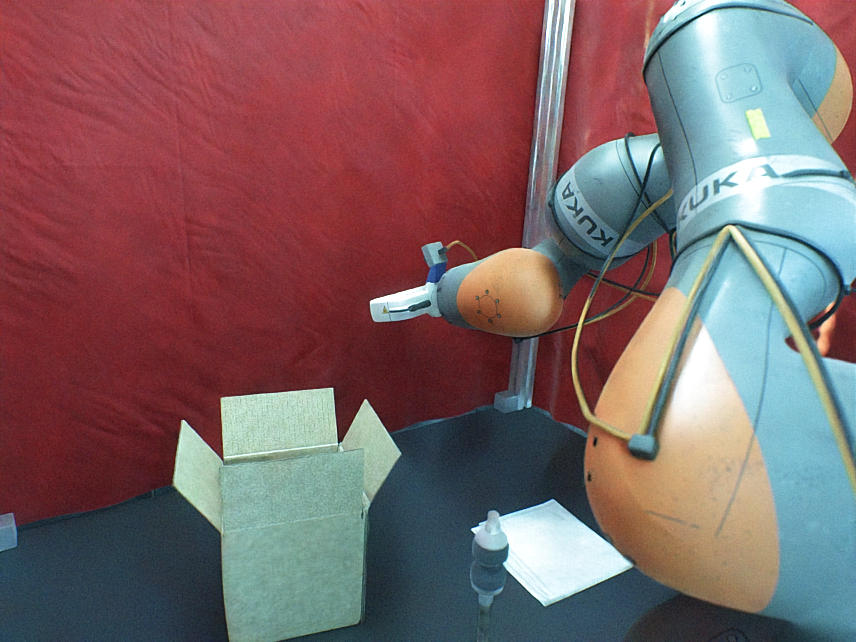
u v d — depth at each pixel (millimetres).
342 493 653
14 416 822
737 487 328
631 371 400
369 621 723
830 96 552
